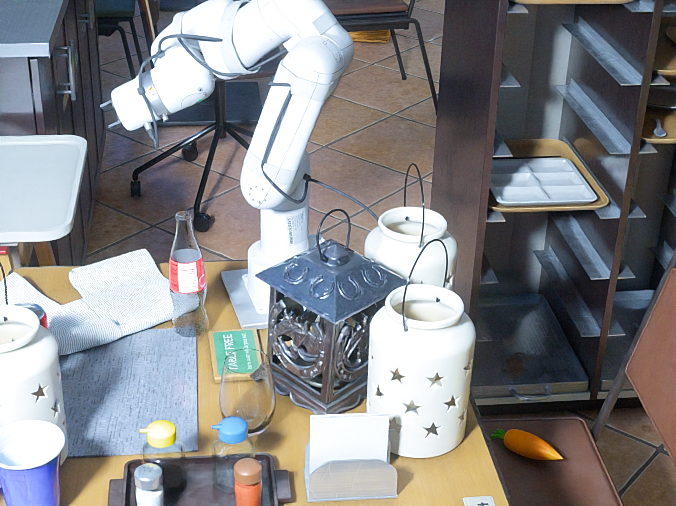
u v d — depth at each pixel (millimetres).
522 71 2805
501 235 3029
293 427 1599
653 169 3038
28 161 2399
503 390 2738
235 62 1690
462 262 2662
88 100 3591
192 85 1739
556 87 2815
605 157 2613
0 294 1856
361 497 1467
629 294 3159
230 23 1682
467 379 1520
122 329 1768
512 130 2881
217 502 1448
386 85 4935
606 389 2775
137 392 1657
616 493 1879
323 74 1579
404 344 1468
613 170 2564
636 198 3076
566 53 2845
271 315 1616
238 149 4271
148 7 3381
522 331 3007
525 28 2751
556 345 2950
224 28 1685
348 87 4900
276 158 1640
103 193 3902
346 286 1542
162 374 1700
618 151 2464
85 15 3365
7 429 1396
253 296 1877
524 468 1924
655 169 3039
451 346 1470
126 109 1763
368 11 4364
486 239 3029
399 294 1535
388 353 1480
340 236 3665
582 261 2682
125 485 1454
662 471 2652
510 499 1477
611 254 2596
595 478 1906
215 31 1694
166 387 1670
